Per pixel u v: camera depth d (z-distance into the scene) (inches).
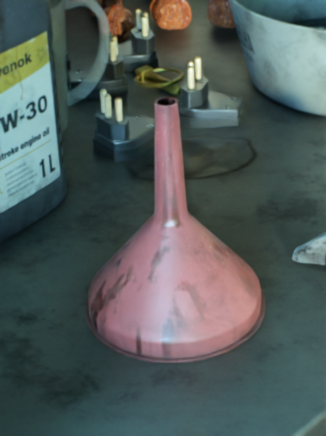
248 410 23.40
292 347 25.27
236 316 25.24
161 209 24.91
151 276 24.95
